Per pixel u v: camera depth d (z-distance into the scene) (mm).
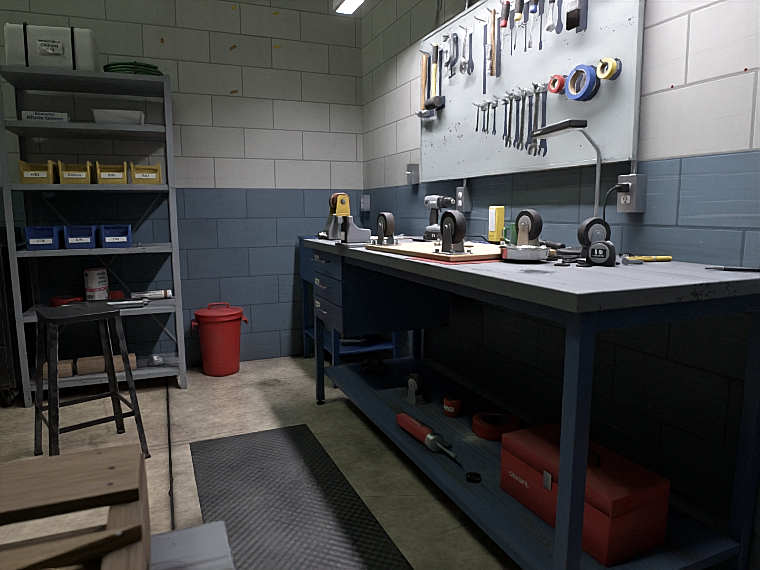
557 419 2049
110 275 3290
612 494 1239
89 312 2089
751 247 1323
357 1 2720
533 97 1995
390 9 3247
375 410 2247
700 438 1486
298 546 1627
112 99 3167
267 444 2349
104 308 2175
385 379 2659
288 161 3630
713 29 1376
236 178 3511
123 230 3112
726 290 1111
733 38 1328
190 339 3529
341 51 3672
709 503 1467
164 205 3360
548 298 1022
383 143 3471
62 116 2770
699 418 1485
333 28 3630
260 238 3624
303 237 3520
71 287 3213
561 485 1074
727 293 1114
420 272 1528
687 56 1452
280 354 3786
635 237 1659
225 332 3300
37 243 2751
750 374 1274
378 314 2415
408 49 3052
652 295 1024
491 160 2275
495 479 1662
